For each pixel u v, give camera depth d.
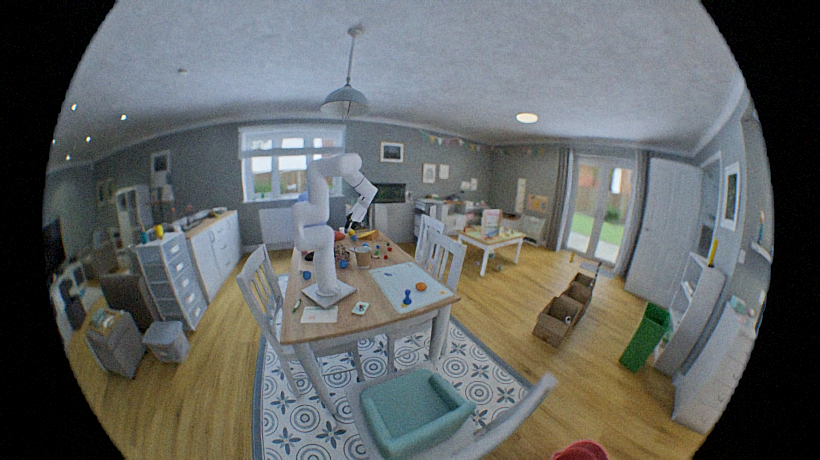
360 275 1.030
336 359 1.171
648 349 0.542
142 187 1.252
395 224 3.571
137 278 0.548
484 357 1.224
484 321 1.643
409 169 3.885
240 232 2.634
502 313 1.736
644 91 0.629
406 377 0.623
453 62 1.363
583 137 2.519
